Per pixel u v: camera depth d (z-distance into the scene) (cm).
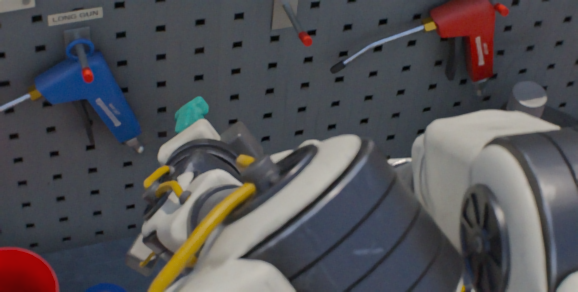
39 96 99.5
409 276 42.1
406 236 42.6
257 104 113.3
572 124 118.5
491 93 124.2
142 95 107.0
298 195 41.7
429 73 118.0
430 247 43.3
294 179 42.9
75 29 97.3
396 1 107.7
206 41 104.0
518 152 43.9
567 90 128.4
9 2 92.3
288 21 105.0
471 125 54.3
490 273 45.2
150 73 105.0
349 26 111.3
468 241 47.4
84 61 95.1
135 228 123.6
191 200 69.3
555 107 130.4
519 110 112.2
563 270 41.8
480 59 114.5
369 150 43.6
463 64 118.6
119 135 106.5
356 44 110.8
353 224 41.5
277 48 107.7
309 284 41.3
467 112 125.6
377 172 43.0
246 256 41.7
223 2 100.7
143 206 120.7
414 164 59.2
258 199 42.8
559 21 117.8
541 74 124.4
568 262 41.8
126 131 106.4
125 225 122.4
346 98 117.0
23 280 113.6
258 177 44.4
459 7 108.1
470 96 123.4
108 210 119.4
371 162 43.0
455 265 44.1
